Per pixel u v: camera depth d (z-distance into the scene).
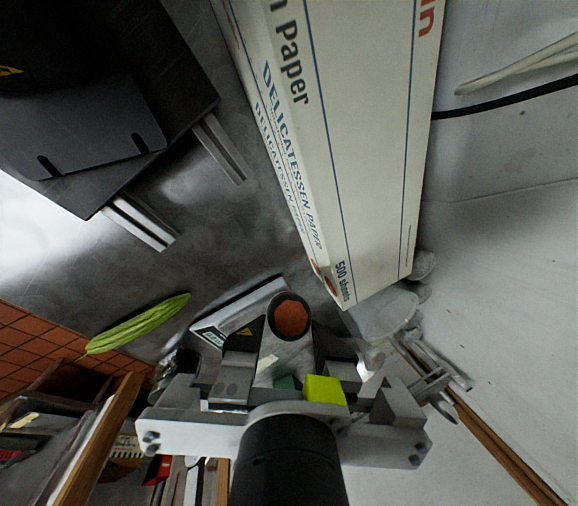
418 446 0.082
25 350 1.058
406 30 0.105
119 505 1.494
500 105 0.148
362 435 0.081
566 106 0.170
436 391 0.579
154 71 0.134
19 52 0.089
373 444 0.083
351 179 0.143
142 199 0.200
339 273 0.198
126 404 1.262
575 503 0.367
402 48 0.109
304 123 0.112
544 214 0.217
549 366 0.292
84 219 0.165
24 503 0.912
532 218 0.228
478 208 0.278
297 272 0.335
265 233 0.272
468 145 0.252
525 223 0.236
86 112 0.128
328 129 0.119
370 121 0.125
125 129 0.139
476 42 0.202
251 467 0.062
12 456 1.094
